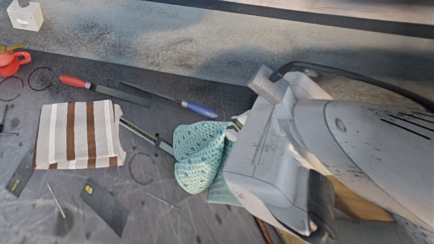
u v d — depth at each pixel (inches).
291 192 11.47
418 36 22.18
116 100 29.58
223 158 19.06
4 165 24.89
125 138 26.63
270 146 12.82
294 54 25.91
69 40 31.84
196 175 19.27
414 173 10.10
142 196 23.24
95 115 27.94
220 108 29.02
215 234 22.17
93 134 26.43
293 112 12.68
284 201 11.41
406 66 24.36
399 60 24.04
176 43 28.25
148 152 25.70
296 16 22.62
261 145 13.33
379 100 27.90
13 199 23.22
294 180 11.73
